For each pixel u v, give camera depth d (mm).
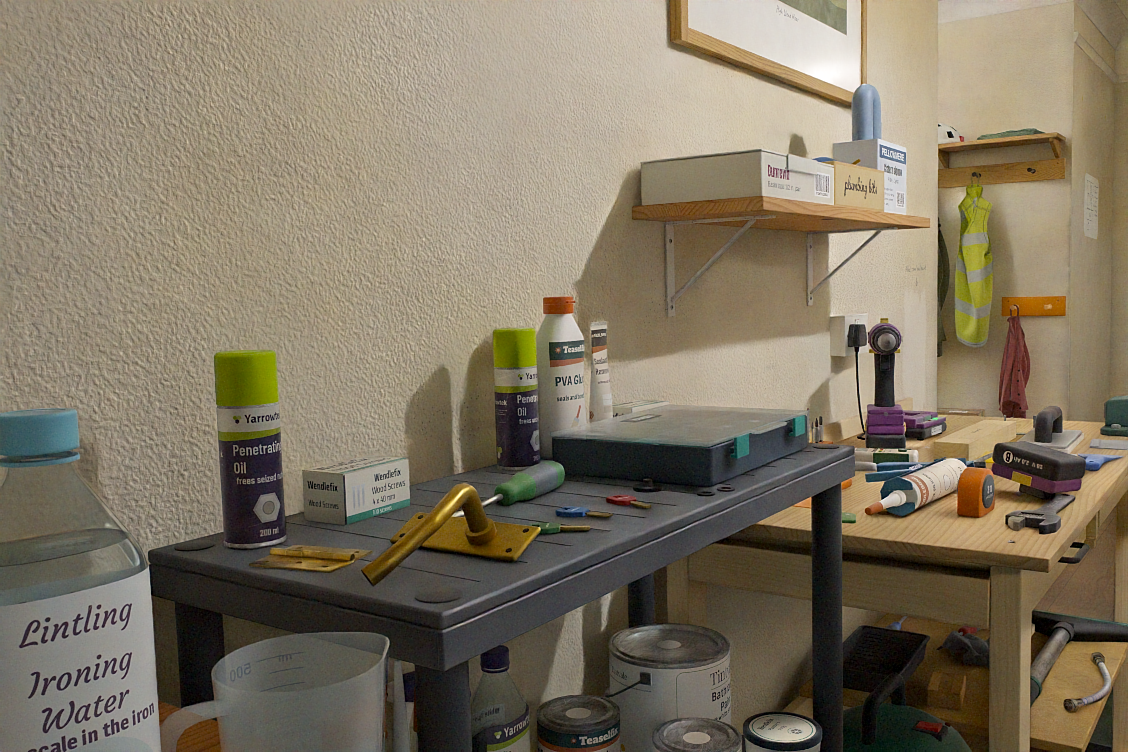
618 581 849
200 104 930
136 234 882
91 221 849
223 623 965
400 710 871
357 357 1095
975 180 4751
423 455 1182
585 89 1431
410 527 866
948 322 4896
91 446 854
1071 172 4535
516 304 1316
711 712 1292
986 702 1926
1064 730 1799
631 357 1549
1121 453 1927
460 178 1222
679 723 1208
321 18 1042
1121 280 5578
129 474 883
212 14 938
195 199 928
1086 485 1646
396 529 914
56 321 827
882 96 2450
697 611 1586
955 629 2329
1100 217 5234
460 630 687
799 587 1452
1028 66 4598
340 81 1065
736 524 1028
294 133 1018
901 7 2548
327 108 1052
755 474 1127
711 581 1534
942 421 2217
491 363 1279
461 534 836
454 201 1214
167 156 904
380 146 1114
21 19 798
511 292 1307
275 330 1005
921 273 2744
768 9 1877
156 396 902
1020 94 4627
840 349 2199
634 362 1557
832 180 1651
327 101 1052
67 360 835
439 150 1191
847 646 2129
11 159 795
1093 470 1752
